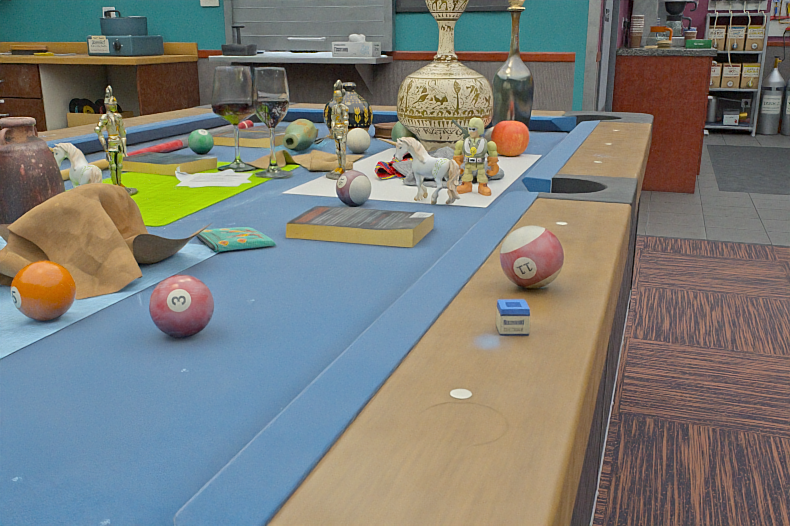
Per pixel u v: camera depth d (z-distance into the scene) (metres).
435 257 0.965
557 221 0.961
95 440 0.533
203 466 0.501
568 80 3.964
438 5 1.632
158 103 4.302
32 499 0.466
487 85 1.673
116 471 0.496
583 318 0.636
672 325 2.865
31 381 0.624
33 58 4.269
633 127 1.903
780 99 8.025
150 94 4.228
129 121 2.048
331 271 0.909
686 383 2.392
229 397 0.596
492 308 0.659
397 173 1.486
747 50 7.868
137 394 0.601
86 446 0.526
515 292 0.700
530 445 0.441
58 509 0.456
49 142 1.664
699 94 5.015
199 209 1.219
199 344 0.697
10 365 0.654
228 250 0.987
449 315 0.643
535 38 3.961
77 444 0.528
